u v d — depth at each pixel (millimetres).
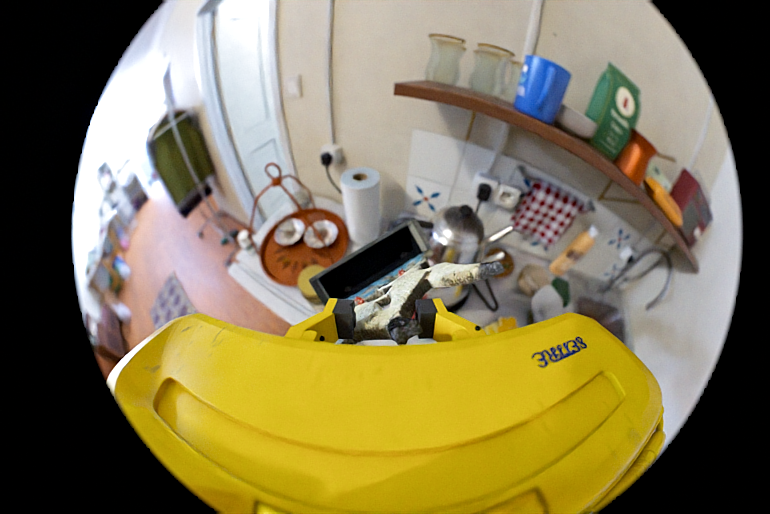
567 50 187
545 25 168
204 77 445
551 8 124
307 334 66
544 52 221
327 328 82
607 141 227
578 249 465
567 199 390
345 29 304
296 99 502
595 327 51
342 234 657
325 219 696
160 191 1935
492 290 525
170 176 608
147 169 1863
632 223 356
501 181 489
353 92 451
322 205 750
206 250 1366
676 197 140
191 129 655
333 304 94
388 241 237
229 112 772
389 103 452
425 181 595
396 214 749
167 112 362
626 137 192
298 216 690
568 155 365
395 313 94
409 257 224
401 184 640
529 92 195
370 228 595
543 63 150
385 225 710
